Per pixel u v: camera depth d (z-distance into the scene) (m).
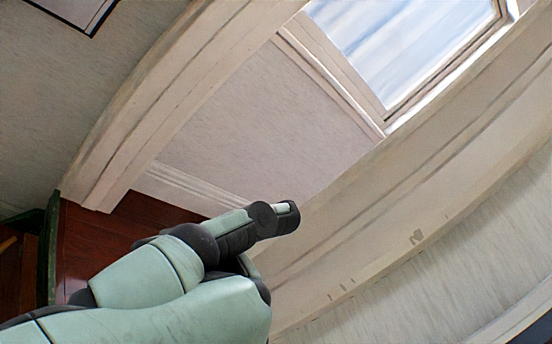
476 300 0.206
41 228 1.008
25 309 0.805
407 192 0.256
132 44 0.870
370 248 0.252
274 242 0.343
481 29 1.352
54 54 0.785
